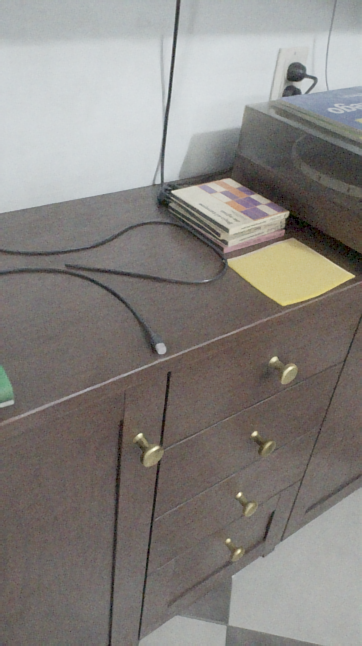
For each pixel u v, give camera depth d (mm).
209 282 760
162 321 678
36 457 601
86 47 812
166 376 662
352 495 1487
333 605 1244
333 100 943
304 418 974
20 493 627
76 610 862
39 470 625
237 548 1043
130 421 668
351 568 1319
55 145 865
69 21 779
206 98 988
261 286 762
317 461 1129
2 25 732
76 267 753
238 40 963
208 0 888
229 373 744
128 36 841
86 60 823
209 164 1075
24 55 768
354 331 903
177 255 810
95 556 807
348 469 1298
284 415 919
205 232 851
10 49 753
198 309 706
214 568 1124
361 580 1298
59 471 648
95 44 818
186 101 966
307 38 1052
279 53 1025
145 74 892
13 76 774
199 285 751
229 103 1024
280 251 847
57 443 609
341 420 1102
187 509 891
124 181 977
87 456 664
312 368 886
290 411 925
